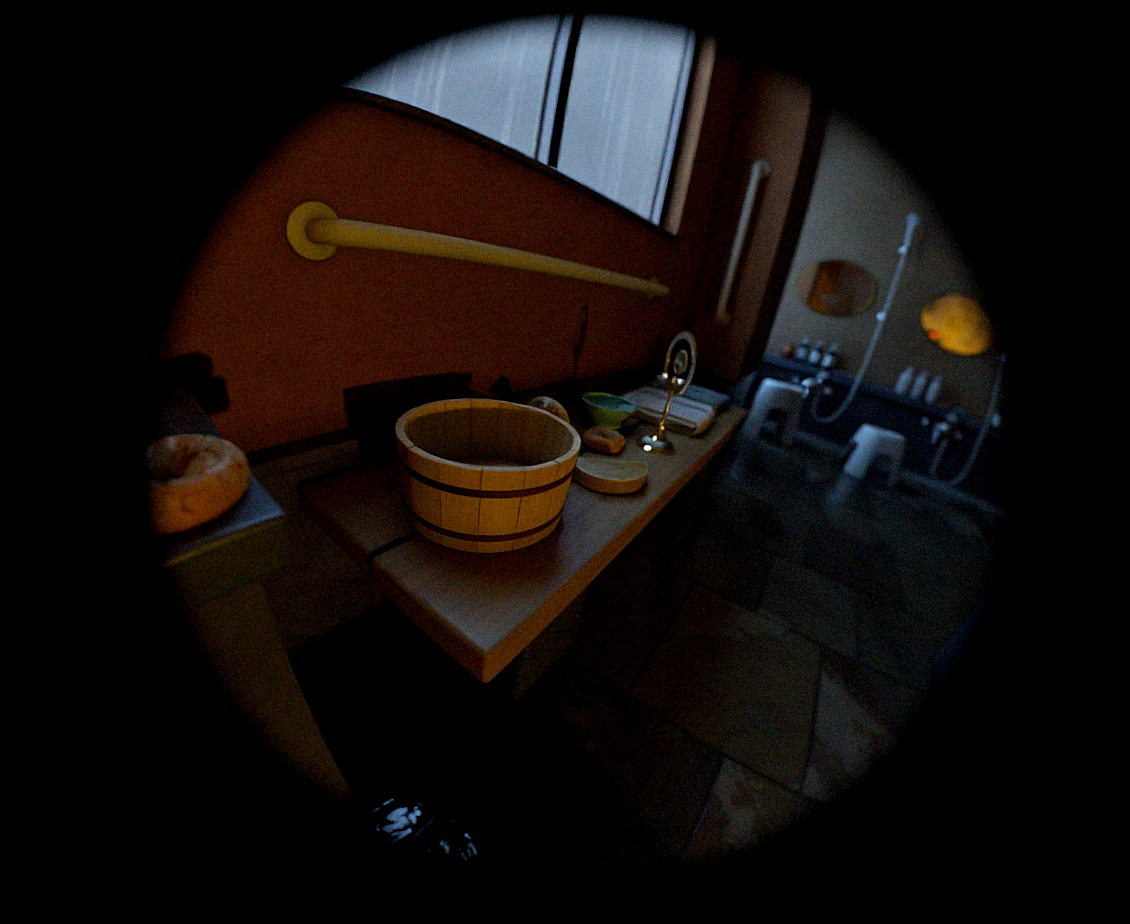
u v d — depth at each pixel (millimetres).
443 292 630
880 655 956
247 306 401
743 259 1495
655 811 574
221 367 400
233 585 188
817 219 2609
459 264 634
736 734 722
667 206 1278
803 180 1458
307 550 542
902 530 1678
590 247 918
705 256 1572
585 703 745
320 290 467
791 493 1845
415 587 374
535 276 800
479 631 343
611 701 758
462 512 407
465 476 384
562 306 915
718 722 744
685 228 1332
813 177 1662
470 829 505
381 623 729
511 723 558
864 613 1111
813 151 1469
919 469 2549
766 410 2490
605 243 963
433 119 470
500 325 769
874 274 2509
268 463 450
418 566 401
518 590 397
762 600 1111
